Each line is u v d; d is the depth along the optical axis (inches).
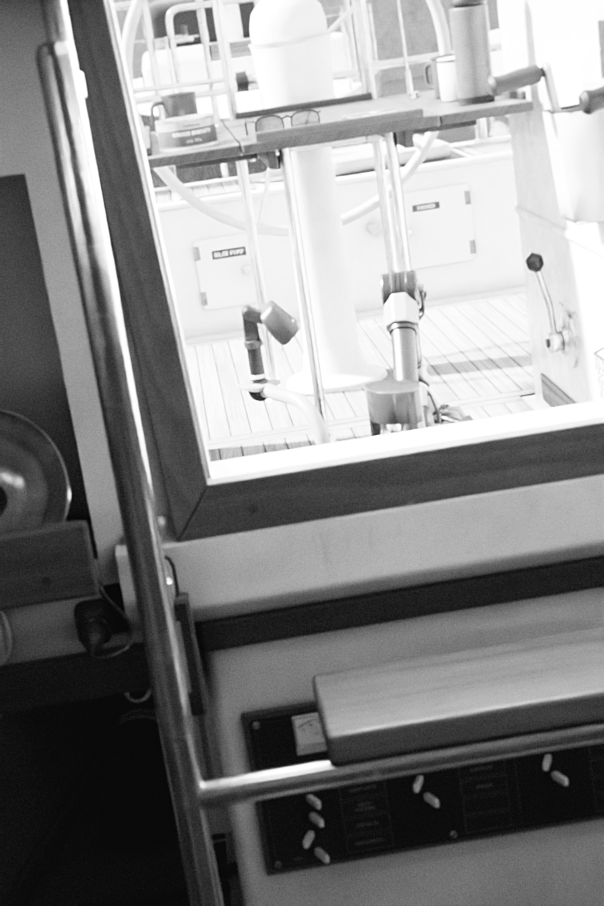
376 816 68.93
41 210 60.88
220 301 193.43
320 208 154.60
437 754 58.01
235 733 67.63
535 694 58.37
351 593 65.84
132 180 60.12
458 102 127.68
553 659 61.08
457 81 126.94
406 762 57.93
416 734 57.61
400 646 67.28
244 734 67.43
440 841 69.58
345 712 59.07
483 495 64.79
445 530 64.88
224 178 210.07
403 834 69.29
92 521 64.45
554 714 57.91
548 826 69.95
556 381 135.30
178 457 63.25
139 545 54.57
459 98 127.22
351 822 68.89
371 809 68.82
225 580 64.50
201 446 64.99
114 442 53.58
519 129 134.20
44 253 61.33
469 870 70.34
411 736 57.61
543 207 129.92
